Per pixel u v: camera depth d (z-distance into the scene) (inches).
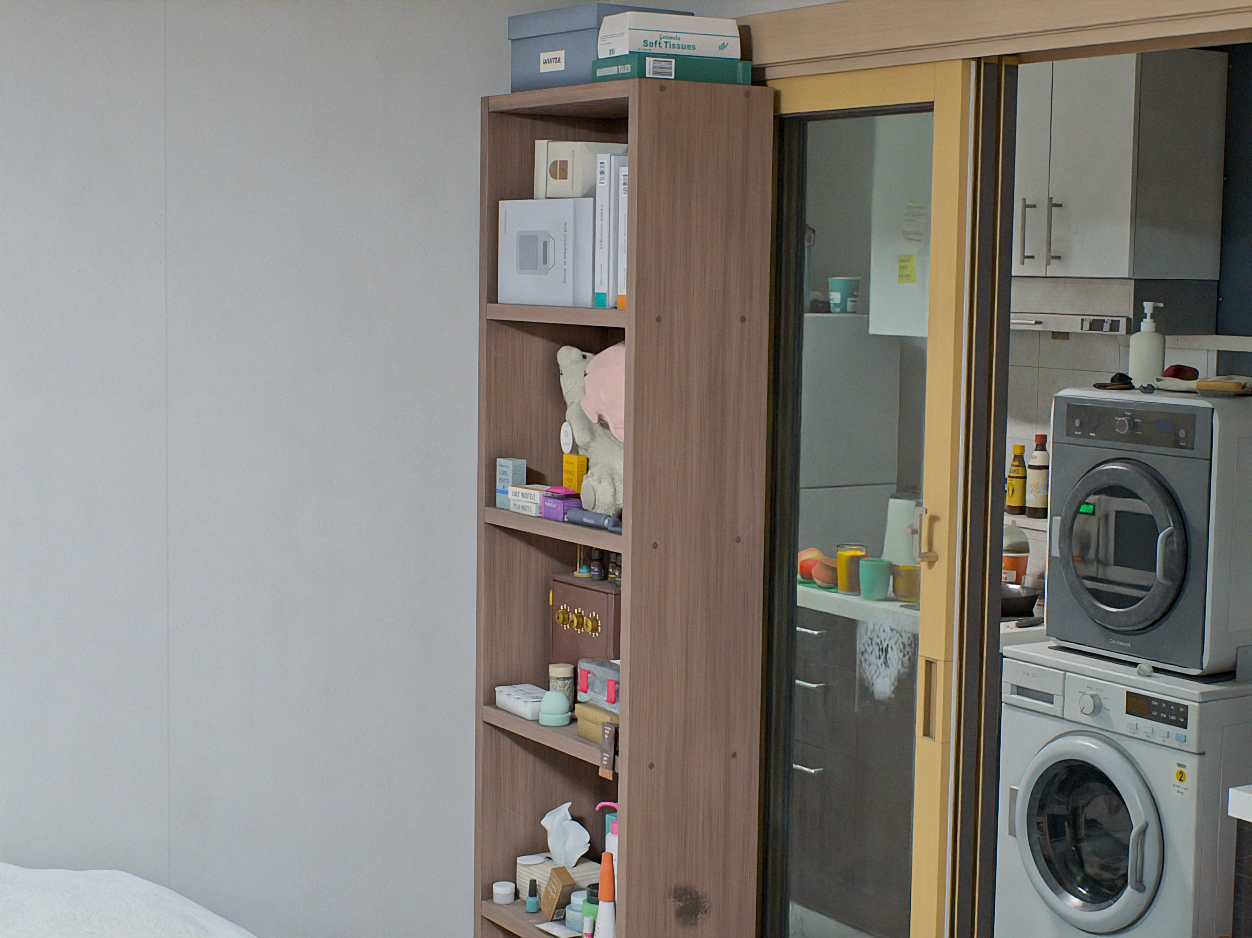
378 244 159.18
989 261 136.99
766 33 150.02
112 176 147.84
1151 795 178.73
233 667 155.95
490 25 162.58
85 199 146.96
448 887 167.34
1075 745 183.55
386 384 160.57
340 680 160.70
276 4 153.17
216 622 154.92
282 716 158.40
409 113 159.59
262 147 153.57
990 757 140.94
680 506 148.27
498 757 166.67
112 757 151.58
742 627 152.08
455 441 164.15
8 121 143.65
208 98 151.06
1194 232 203.83
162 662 152.97
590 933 154.12
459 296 163.22
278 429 156.19
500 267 161.87
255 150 153.30
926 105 137.96
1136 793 177.97
